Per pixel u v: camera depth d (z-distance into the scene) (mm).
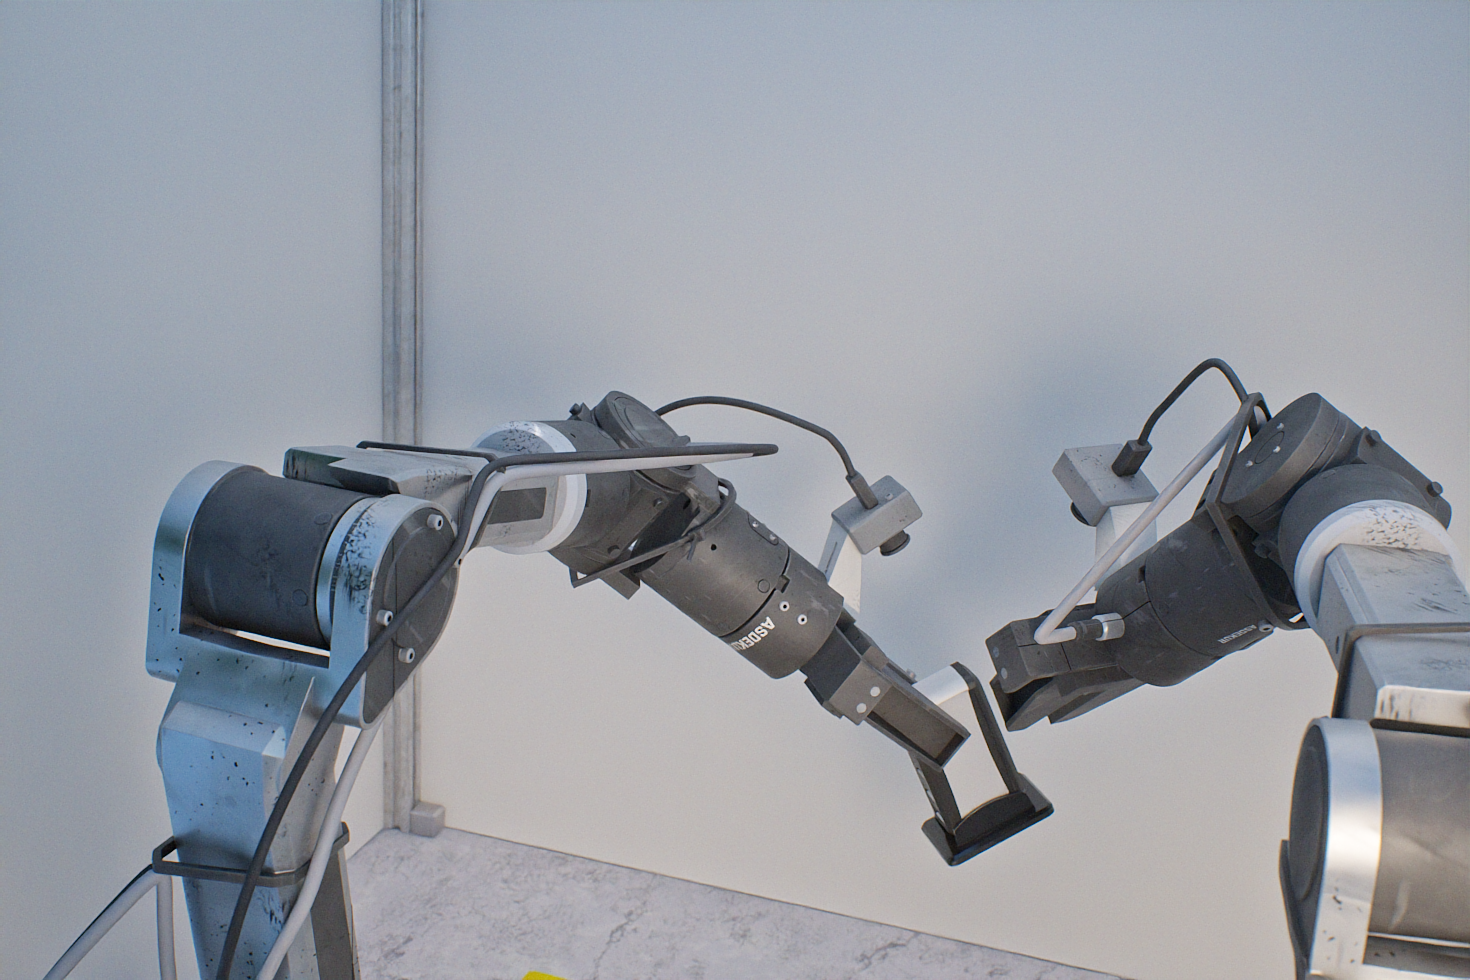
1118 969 1304
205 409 1142
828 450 1269
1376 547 713
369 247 1295
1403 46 1092
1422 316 1129
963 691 1016
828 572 992
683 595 963
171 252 1087
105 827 1110
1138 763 1260
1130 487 916
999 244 1196
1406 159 1108
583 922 1335
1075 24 1146
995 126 1177
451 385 1345
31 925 1058
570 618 1366
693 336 1278
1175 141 1146
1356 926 559
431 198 1311
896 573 1277
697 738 1359
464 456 823
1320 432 784
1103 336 1191
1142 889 1283
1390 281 1129
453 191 1305
